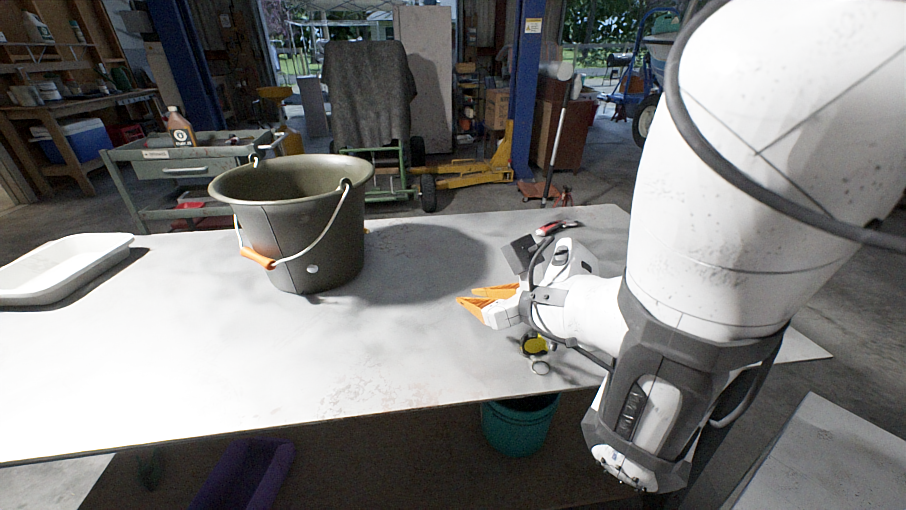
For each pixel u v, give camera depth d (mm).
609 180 3883
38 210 3338
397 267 853
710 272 193
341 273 768
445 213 3172
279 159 841
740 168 150
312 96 5686
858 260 2410
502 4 6835
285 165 845
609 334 342
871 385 1541
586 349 392
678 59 164
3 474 1265
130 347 635
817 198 144
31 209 3361
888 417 1411
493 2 6962
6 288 774
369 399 534
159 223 3060
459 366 587
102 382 569
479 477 1023
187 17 2992
